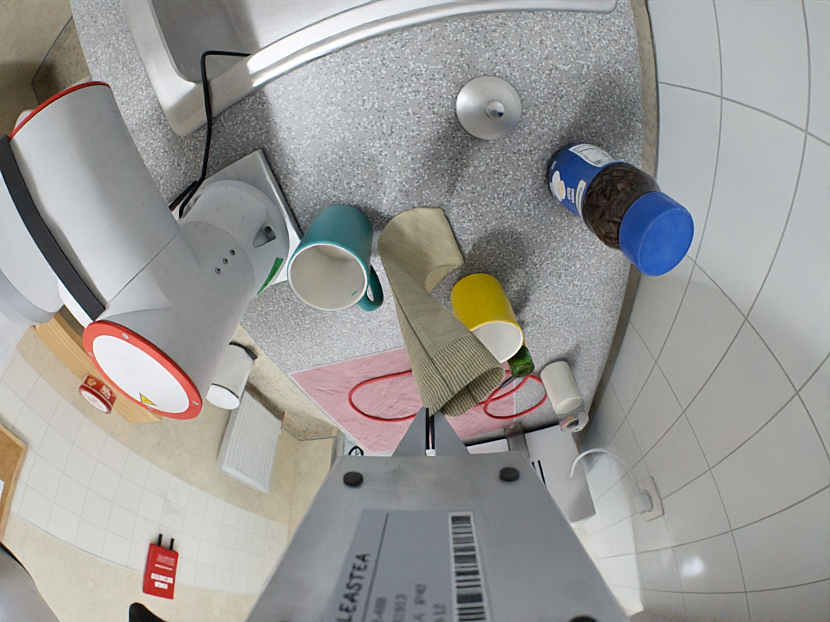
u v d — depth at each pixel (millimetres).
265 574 1470
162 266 154
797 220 97
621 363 529
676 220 160
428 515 64
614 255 375
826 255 73
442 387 187
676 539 306
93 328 123
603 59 196
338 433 2500
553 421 721
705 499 251
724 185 175
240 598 1163
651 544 390
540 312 446
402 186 306
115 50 120
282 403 2245
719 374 242
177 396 175
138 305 141
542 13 171
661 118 226
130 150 119
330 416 627
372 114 249
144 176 136
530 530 54
